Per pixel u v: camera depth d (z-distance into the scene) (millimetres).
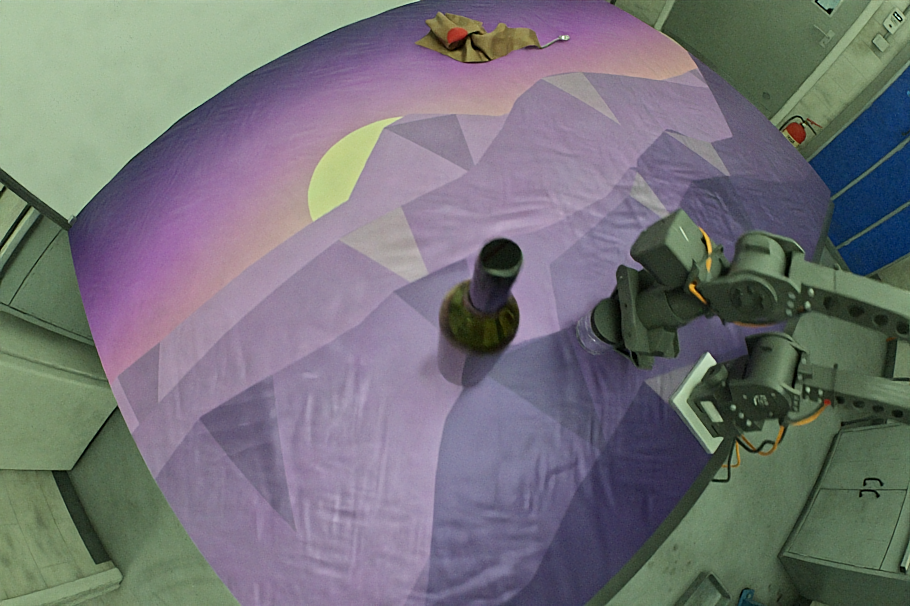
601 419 490
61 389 814
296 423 479
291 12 558
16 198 399
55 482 984
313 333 506
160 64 455
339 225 543
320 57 650
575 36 702
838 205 1212
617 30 733
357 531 452
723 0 1047
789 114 1323
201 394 483
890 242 976
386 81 625
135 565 1035
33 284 586
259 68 646
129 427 466
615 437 485
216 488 455
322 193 556
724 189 599
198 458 463
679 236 295
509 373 501
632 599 1077
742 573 1085
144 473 1121
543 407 492
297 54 656
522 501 465
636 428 489
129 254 531
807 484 1164
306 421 480
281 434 475
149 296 514
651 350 396
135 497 1098
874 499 733
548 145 592
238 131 593
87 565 885
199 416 476
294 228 541
